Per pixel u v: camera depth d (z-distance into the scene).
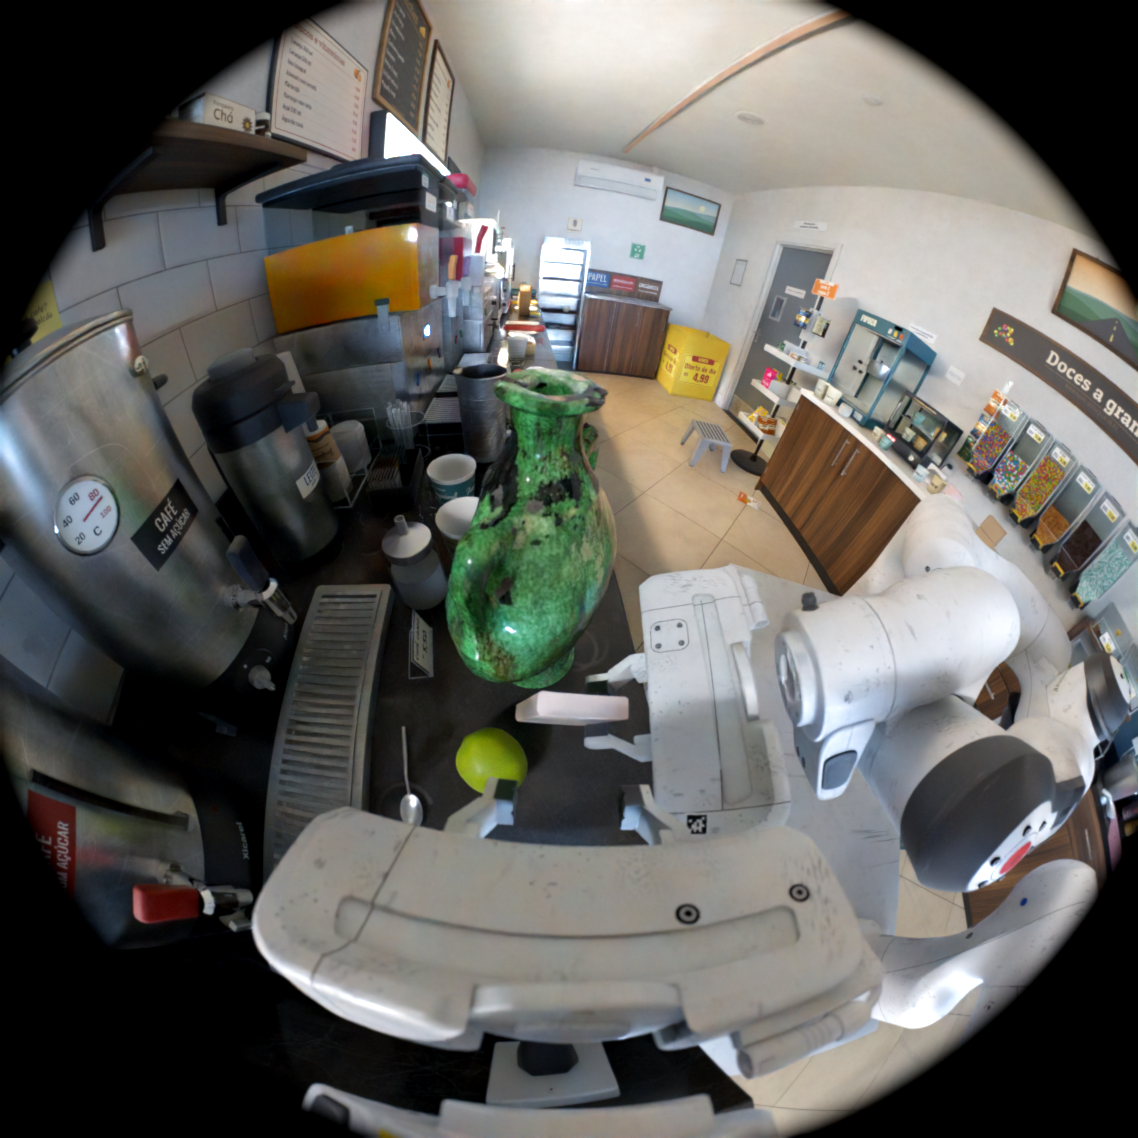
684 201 2.477
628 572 1.730
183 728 0.231
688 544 1.934
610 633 0.451
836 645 0.150
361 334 0.486
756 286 2.603
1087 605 0.440
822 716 0.147
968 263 0.656
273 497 0.329
